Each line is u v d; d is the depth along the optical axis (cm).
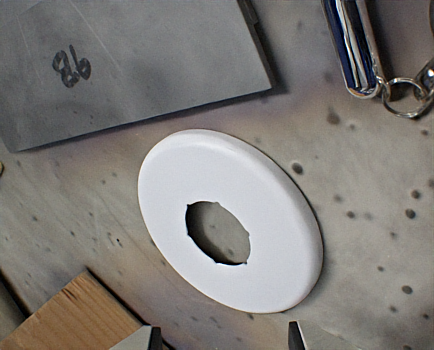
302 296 17.8
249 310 19.7
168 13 15.0
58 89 19.7
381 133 13.8
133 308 26.0
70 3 17.0
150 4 15.2
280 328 20.4
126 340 11.6
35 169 24.8
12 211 28.6
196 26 14.7
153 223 20.2
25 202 27.1
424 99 12.0
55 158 23.3
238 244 19.2
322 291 18.0
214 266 19.5
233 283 19.3
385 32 12.3
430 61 11.9
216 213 19.1
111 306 25.6
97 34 17.0
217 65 15.0
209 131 17.0
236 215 17.5
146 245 22.6
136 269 24.1
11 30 19.6
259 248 17.6
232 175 16.6
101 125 19.3
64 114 20.2
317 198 16.1
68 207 24.8
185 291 22.7
